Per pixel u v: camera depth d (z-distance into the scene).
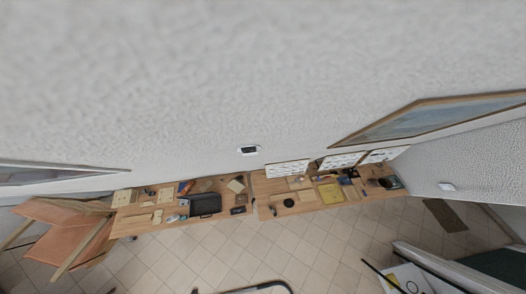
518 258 1.498
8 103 0.149
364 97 0.253
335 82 0.197
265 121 0.292
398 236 1.730
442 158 1.052
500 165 0.806
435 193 1.144
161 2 0.089
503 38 0.163
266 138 0.410
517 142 0.738
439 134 0.866
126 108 0.185
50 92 0.143
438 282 1.270
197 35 0.111
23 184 0.497
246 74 0.158
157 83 0.152
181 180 1.326
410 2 0.111
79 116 0.187
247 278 1.488
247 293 1.427
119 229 1.099
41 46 0.103
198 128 0.277
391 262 1.591
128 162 0.443
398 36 0.139
